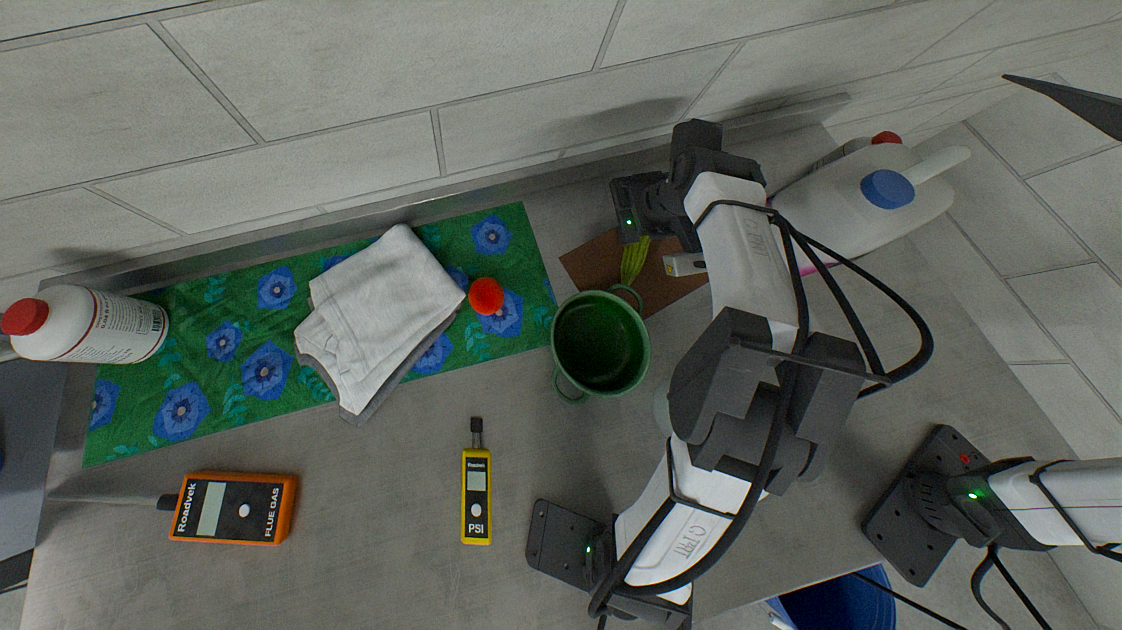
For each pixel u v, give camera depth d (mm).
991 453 586
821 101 771
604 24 457
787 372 320
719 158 489
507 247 750
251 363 680
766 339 314
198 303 728
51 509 603
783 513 566
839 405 307
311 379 665
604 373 645
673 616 421
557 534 558
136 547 579
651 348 600
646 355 601
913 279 696
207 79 394
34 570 572
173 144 464
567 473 596
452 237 763
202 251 690
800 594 1118
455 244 756
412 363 659
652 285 706
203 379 672
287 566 563
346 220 707
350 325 677
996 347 1190
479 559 558
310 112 471
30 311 516
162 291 740
